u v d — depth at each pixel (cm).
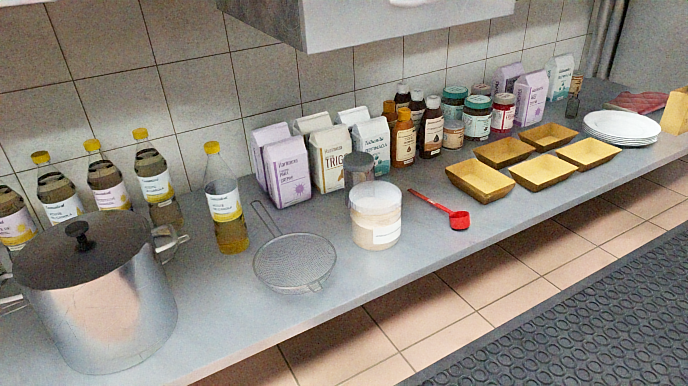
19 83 106.4
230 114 135.5
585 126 155.1
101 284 73.6
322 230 117.4
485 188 128.4
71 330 76.2
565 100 183.9
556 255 137.4
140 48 115.7
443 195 128.7
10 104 107.4
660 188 165.5
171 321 89.8
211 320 93.2
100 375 83.2
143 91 120.6
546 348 108.7
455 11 75.9
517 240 144.4
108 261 75.4
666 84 192.1
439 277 131.8
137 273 78.5
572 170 128.8
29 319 95.9
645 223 148.5
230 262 108.4
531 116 163.0
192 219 124.6
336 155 127.4
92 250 76.9
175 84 123.9
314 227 118.7
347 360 109.2
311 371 107.1
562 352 107.8
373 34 70.1
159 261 86.5
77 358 80.4
